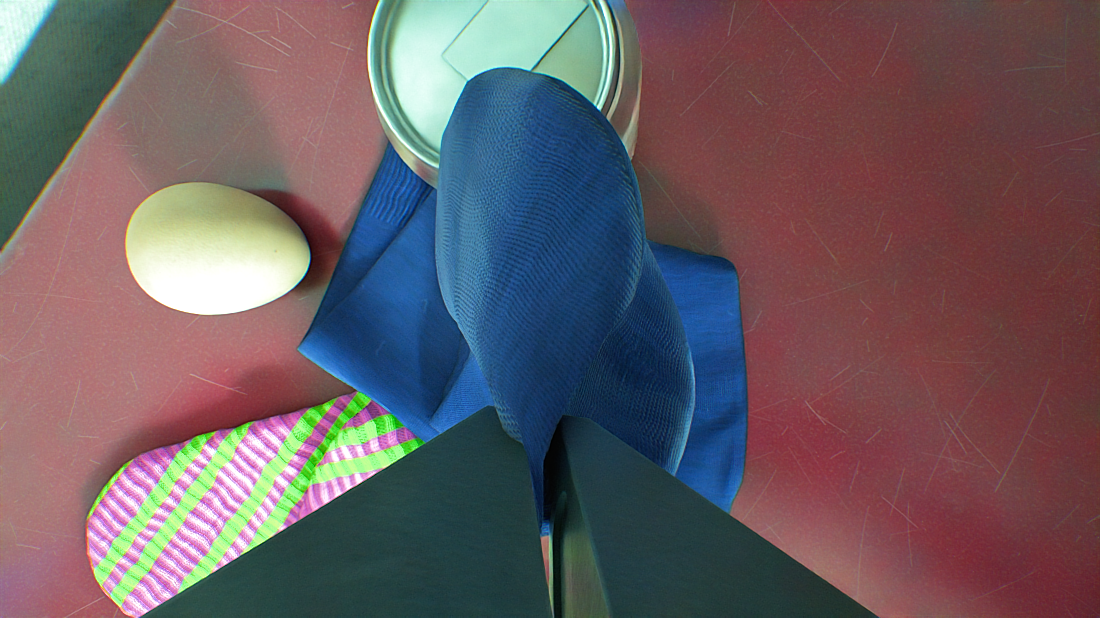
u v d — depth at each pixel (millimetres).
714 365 275
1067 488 271
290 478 288
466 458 85
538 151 99
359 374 269
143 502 299
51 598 312
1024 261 265
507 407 90
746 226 273
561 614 85
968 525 276
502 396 90
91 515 302
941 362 271
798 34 265
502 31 145
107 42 358
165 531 299
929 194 266
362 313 278
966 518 276
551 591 88
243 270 254
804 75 266
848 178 268
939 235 267
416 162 156
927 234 267
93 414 302
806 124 267
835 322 273
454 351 281
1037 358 268
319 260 288
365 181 283
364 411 273
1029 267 265
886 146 266
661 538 76
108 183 292
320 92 282
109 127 290
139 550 301
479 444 88
